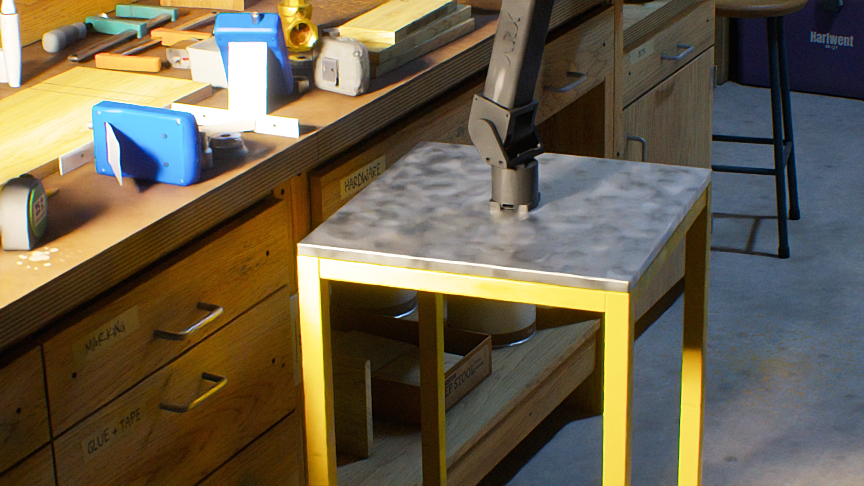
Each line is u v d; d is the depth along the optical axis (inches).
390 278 96.68
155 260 94.95
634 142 156.03
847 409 152.83
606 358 94.05
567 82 135.17
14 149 99.21
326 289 99.04
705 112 170.62
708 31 168.32
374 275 96.93
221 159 99.33
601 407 152.73
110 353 91.19
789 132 188.70
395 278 96.58
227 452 101.97
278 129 102.70
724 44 234.65
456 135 120.79
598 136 145.11
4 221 87.24
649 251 95.88
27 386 85.79
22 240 87.41
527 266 94.34
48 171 97.43
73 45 120.87
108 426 91.85
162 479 96.74
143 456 94.92
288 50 118.42
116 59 114.92
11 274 85.20
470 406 136.07
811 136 217.14
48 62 117.35
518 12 97.33
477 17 124.91
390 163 113.56
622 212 101.07
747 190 200.80
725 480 142.41
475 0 129.09
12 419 85.13
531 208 101.64
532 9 96.90
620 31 144.71
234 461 102.74
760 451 146.56
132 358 92.89
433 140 118.07
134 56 114.78
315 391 100.38
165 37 119.73
